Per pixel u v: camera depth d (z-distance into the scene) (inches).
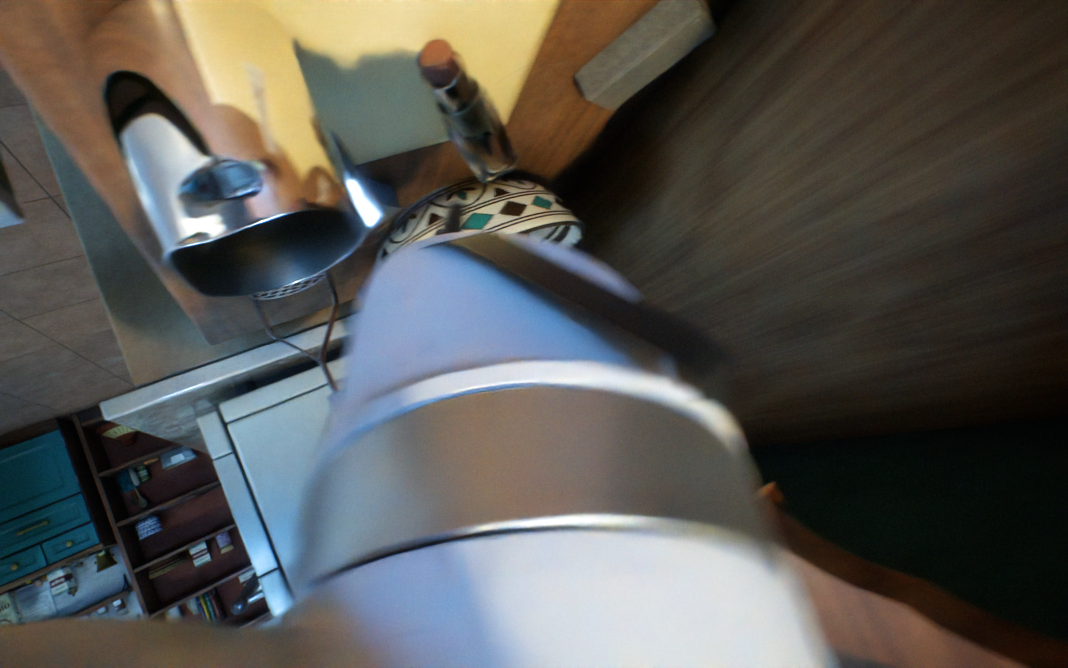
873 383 17.85
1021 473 12.18
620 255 26.84
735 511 2.77
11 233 66.78
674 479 2.67
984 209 13.71
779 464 19.91
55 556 129.10
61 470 133.69
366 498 2.75
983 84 12.89
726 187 20.12
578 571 2.23
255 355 34.42
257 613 153.07
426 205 20.11
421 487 2.61
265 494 34.41
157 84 8.53
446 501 2.51
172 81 8.53
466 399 2.89
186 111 8.49
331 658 2.06
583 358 3.80
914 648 6.73
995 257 13.86
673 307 24.85
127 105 8.67
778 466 19.75
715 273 22.01
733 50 18.02
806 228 17.98
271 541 34.74
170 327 33.71
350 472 2.97
